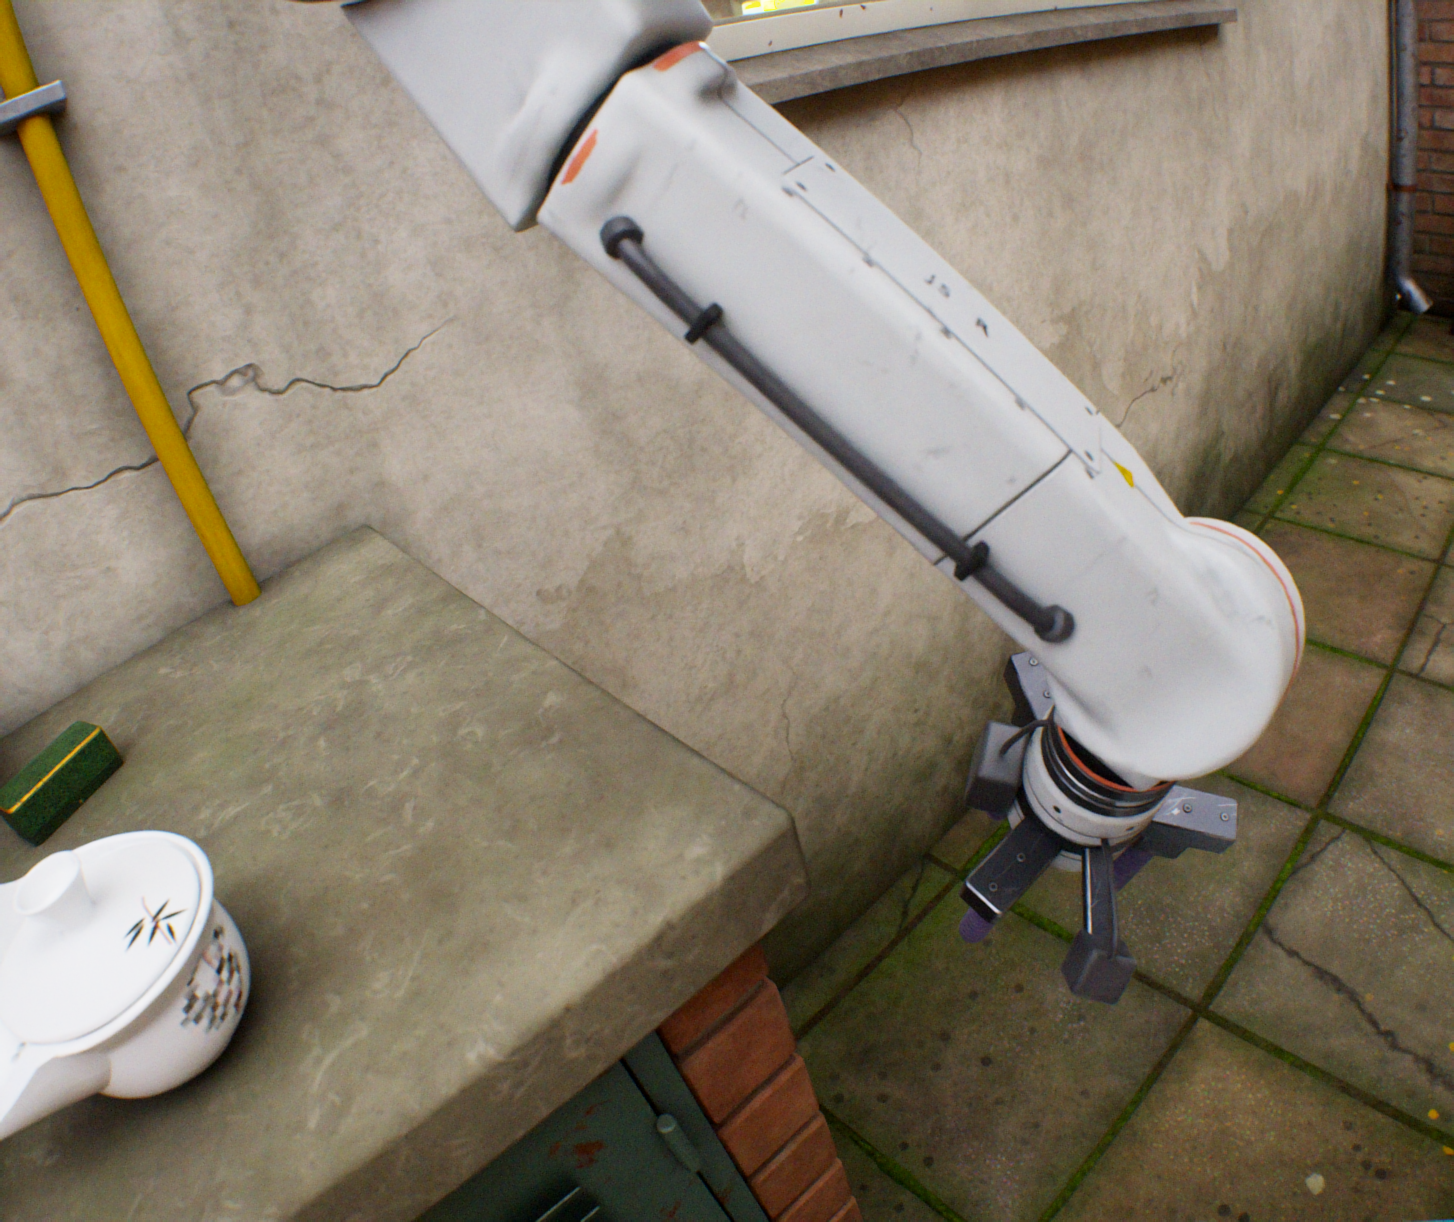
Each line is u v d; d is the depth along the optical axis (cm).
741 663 95.8
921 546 28.6
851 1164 96.1
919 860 133.7
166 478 53.8
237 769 40.9
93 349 48.3
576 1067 28.1
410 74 24.9
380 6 23.8
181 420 53.4
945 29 90.4
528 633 77.1
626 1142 34.9
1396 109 218.7
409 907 31.3
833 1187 52.0
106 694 50.7
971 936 47.8
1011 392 25.9
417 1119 24.1
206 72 47.5
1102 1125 92.6
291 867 34.2
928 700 122.5
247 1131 23.9
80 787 40.8
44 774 39.0
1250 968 104.0
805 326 25.6
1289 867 115.0
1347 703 137.0
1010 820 42.4
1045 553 27.2
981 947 118.1
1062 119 107.9
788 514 94.3
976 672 129.2
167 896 25.3
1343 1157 80.1
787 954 117.9
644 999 29.4
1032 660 45.1
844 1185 53.1
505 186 26.2
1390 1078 85.6
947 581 117.5
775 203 23.9
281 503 59.8
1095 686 29.4
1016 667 44.9
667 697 90.1
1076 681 29.5
